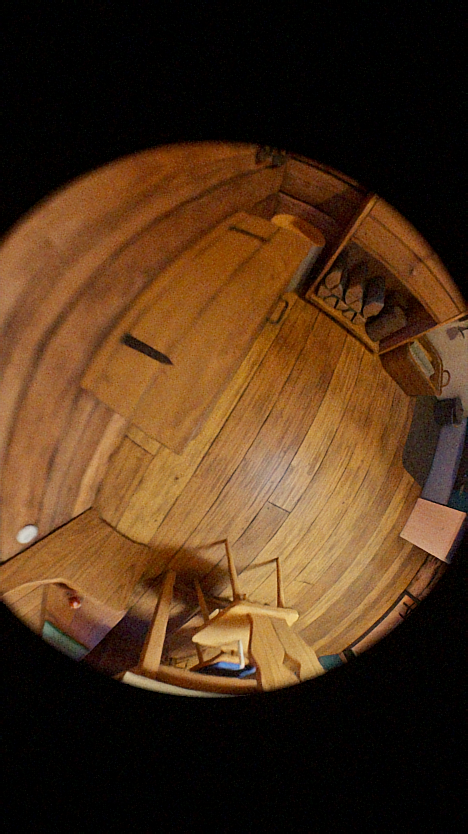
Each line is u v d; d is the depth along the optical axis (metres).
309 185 0.398
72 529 0.658
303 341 0.959
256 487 0.922
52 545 0.494
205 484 0.925
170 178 0.191
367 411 0.935
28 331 0.212
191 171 0.195
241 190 0.366
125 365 0.426
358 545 0.888
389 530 0.886
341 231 0.573
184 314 0.432
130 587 0.560
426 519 0.709
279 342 0.959
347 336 0.960
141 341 0.426
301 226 0.587
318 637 0.825
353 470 0.919
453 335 0.470
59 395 0.383
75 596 0.420
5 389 0.217
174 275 0.439
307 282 0.982
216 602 0.773
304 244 0.447
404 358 0.716
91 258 0.232
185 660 0.824
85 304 0.304
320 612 0.854
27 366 0.247
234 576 0.647
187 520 0.916
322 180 0.331
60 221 0.123
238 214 0.457
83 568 0.505
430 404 0.929
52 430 0.407
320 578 0.879
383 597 0.833
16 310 0.168
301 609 0.862
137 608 0.875
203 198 0.308
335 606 0.853
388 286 0.668
